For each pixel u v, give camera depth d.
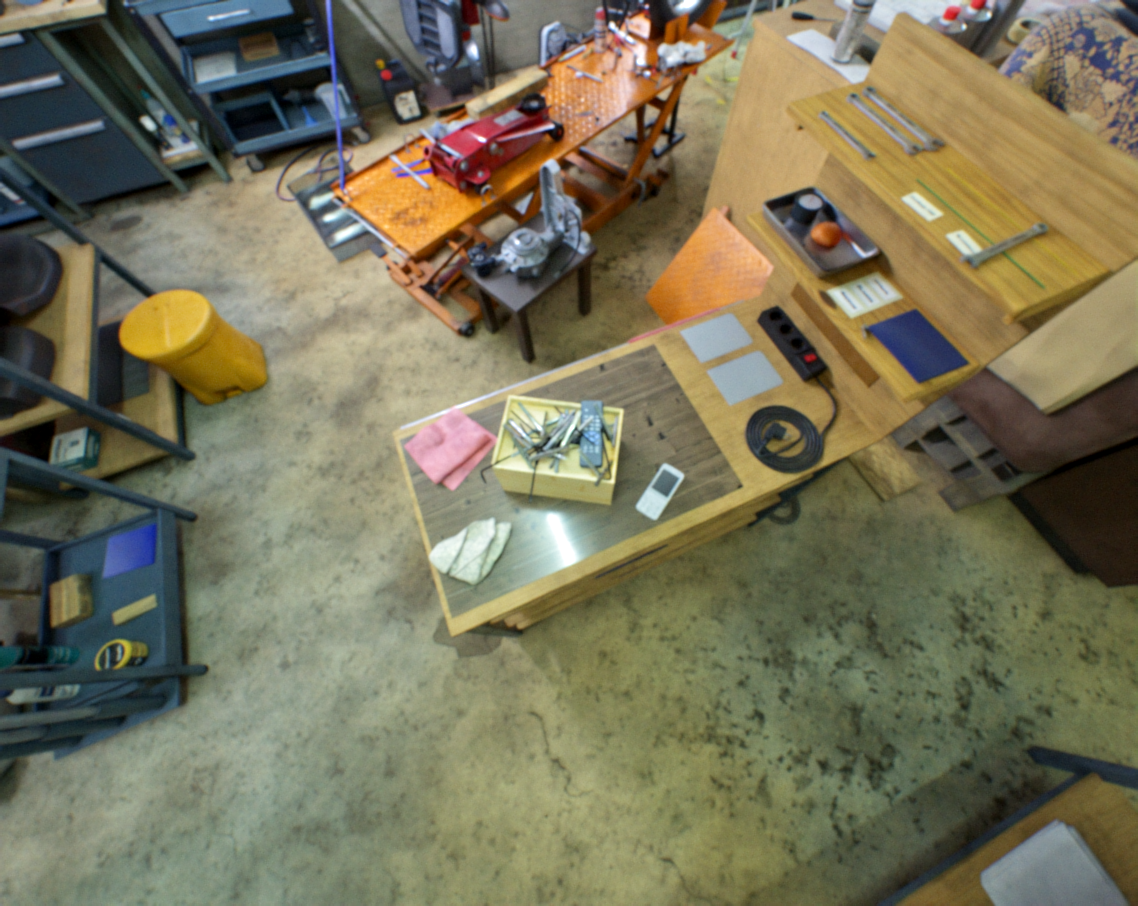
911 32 0.702
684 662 1.633
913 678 1.602
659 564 1.674
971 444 1.677
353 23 2.759
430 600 1.735
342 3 2.667
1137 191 0.547
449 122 2.135
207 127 2.789
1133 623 1.671
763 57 1.555
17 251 1.743
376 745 1.535
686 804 1.456
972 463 1.821
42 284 1.720
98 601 1.605
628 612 1.708
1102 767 1.286
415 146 2.063
